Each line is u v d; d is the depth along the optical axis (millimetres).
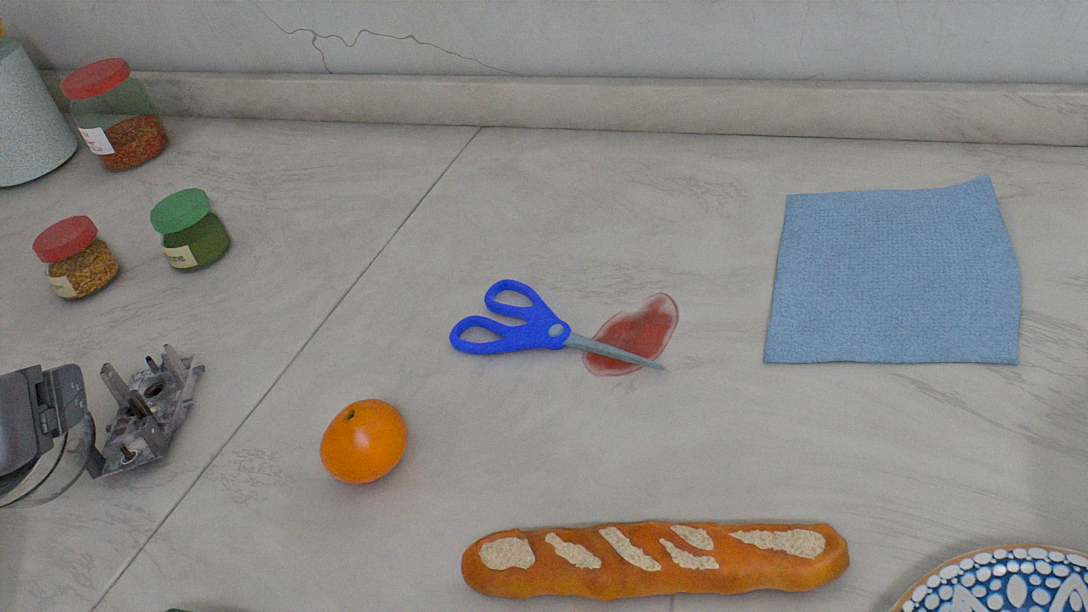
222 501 684
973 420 641
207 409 765
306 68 1144
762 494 618
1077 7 831
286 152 1101
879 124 924
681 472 643
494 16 1021
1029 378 663
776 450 646
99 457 711
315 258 916
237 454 719
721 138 981
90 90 1075
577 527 619
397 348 790
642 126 1010
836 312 742
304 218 978
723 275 803
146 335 857
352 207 981
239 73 1171
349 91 1110
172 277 927
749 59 956
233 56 1170
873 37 903
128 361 831
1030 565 523
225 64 1182
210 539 657
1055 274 743
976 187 821
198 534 662
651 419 685
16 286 956
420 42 1070
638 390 710
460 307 822
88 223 918
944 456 621
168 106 1219
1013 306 718
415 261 887
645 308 784
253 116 1182
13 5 1241
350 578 614
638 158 974
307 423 735
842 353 703
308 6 1092
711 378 709
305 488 682
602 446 672
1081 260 752
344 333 817
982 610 520
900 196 850
